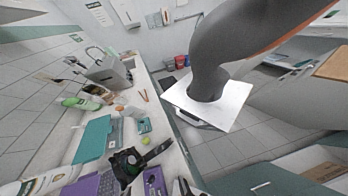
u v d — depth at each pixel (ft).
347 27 2.385
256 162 2.495
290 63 4.009
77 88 2.009
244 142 2.880
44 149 1.105
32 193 0.712
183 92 1.711
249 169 2.168
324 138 2.359
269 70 5.085
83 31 3.635
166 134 1.170
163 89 5.708
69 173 0.950
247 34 0.455
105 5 3.263
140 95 1.883
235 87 1.546
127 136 1.258
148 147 1.097
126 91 2.099
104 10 3.364
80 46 2.923
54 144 1.206
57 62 1.892
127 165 0.789
